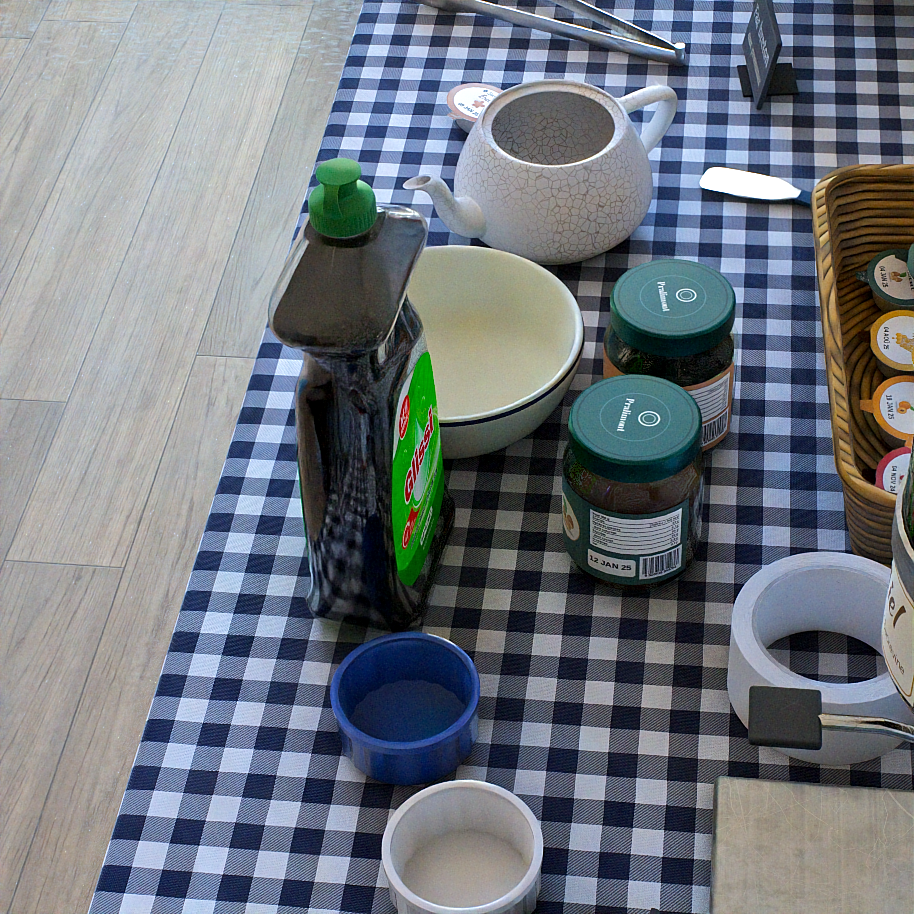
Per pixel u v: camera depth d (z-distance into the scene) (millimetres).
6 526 2163
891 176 1208
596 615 1048
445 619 1051
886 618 751
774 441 1138
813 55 1428
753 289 1239
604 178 1217
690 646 1029
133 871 944
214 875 940
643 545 1025
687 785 965
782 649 1025
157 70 2817
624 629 1040
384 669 1005
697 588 1058
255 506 1119
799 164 1333
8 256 2516
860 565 999
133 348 2373
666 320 1067
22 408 2303
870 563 1000
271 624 1054
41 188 2621
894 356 1152
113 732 1947
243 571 1083
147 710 1965
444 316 1204
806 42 1441
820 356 1190
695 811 953
